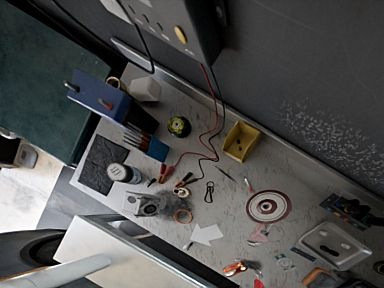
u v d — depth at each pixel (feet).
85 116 1.322
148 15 0.555
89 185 1.498
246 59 0.614
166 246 4.926
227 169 1.265
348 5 0.338
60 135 1.406
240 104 0.940
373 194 1.020
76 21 0.698
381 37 0.355
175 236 1.513
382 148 0.647
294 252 1.364
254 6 0.437
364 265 1.297
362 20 0.347
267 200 1.186
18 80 1.331
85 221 1.573
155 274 1.613
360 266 1.305
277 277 1.456
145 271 1.623
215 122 1.186
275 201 1.160
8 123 1.457
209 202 1.342
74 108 1.318
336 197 1.167
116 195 1.495
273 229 1.339
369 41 0.372
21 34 1.227
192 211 1.411
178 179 1.354
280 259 1.327
